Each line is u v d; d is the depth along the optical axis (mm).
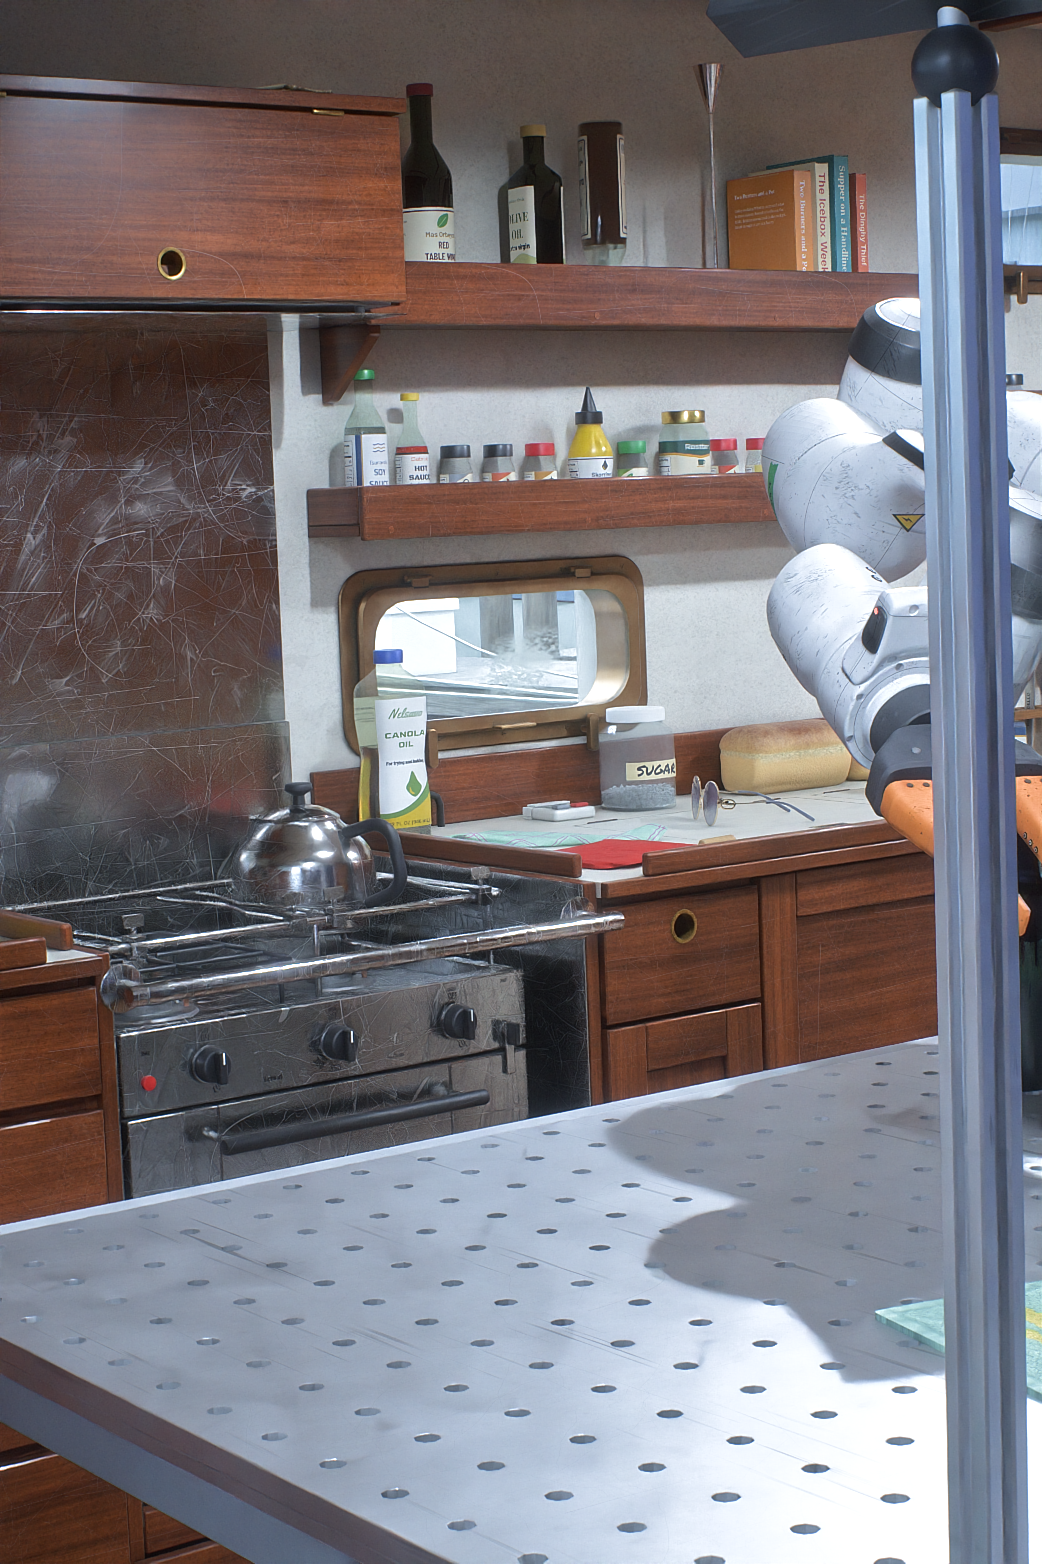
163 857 3490
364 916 3053
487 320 3551
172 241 3137
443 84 3694
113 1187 2783
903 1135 1816
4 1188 2701
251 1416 1302
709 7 908
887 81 4180
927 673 1760
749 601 4072
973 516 872
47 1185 2729
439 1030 3095
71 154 3054
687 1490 1182
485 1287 1503
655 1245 1574
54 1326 1460
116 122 3085
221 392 3513
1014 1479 911
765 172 3976
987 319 872
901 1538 1117
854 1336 1389
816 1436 1243
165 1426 1303
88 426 3403
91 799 3424
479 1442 1254
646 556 3950
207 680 3525
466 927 3313
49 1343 1430
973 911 885
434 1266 1549
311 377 3597
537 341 3812
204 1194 1734
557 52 3804
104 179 3080
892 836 3383
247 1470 1242
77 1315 1479
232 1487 1257
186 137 3139
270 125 3205
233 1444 1264
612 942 3143
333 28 3585
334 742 3651
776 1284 1486
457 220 3720
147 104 3107
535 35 3780
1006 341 4365
